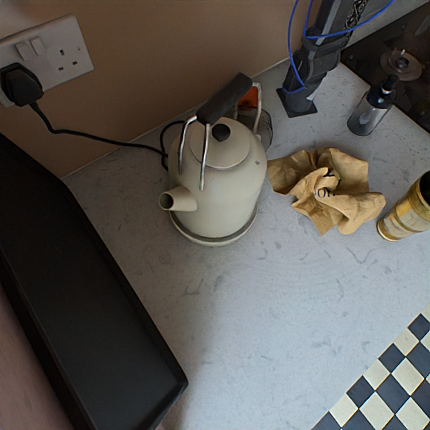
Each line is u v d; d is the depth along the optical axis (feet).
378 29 2.965
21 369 0.652
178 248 1.916
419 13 3.069
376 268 1.933
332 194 1.912
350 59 2.719
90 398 0.806
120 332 1.300
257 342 1.710
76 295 1.147
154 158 2.191
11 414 0.537
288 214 2.060
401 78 2.638
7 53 1.280
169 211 1.939
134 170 2.139
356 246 1.989
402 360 4.465
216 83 2.358
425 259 1.978
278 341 1.718
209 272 1.863
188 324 1.730
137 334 1.479
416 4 3.178
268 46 2.417
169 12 1.644
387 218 1.912
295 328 1.753
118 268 1.823
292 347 1.709
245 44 2.227
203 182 1.384
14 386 0.594
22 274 0.905
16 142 1.657
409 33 2.923
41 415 0.619
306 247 1.967
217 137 1.362
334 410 4.145
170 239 1.938
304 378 1.647
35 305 0.860
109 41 1.555
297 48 2.701
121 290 1.729
